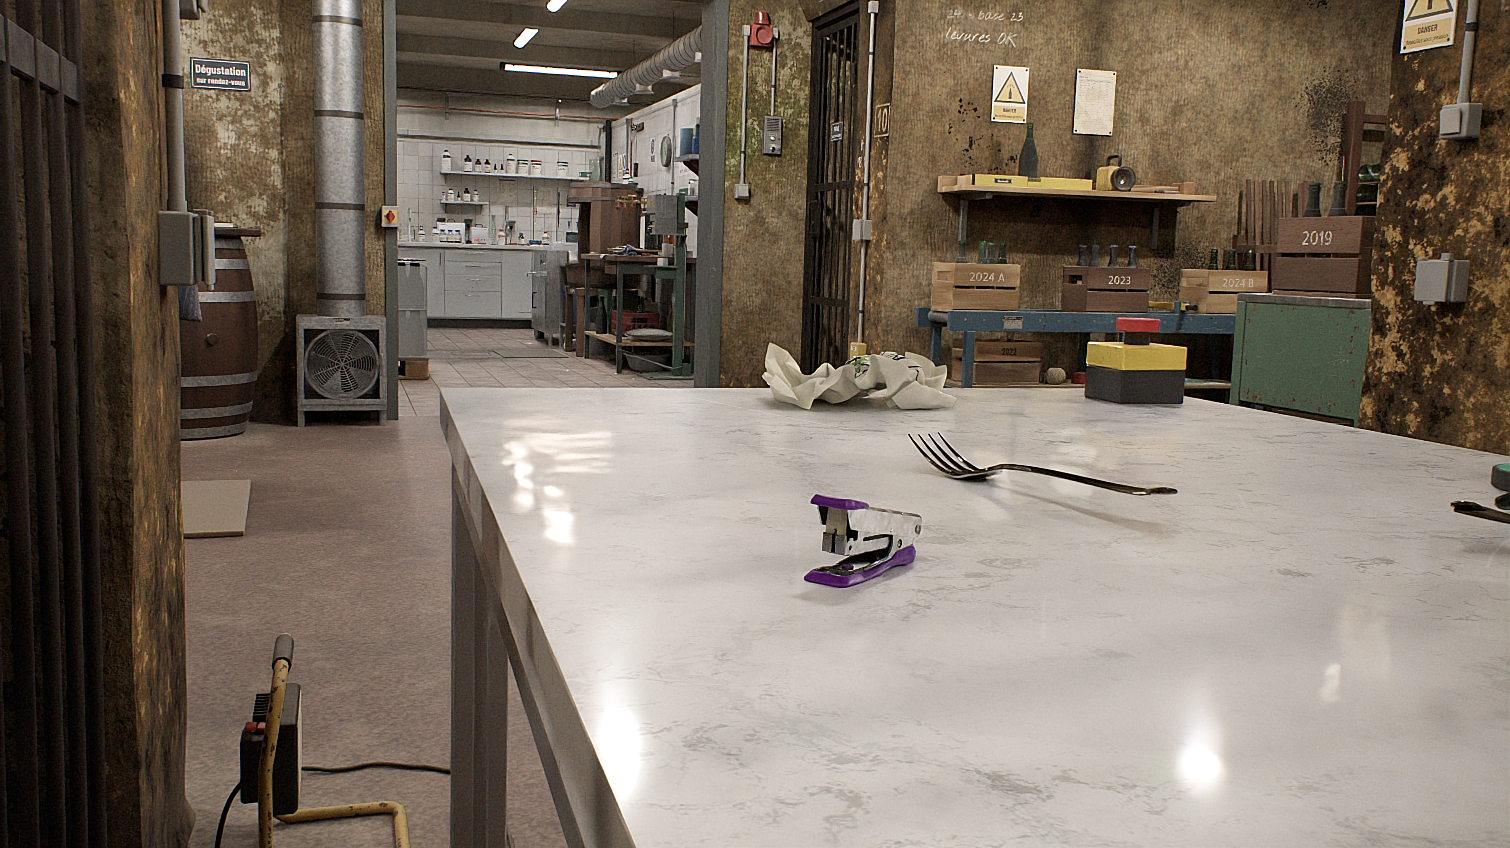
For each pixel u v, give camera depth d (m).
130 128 1.505
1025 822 0.305
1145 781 0.331
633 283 10.955
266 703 1.884
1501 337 2.856
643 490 0.714
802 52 6.946
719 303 6.973
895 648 0.437
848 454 0.867
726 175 6.907
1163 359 1.241
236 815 2.000
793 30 6.918
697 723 0.362
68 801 1.541
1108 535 0.631
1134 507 0.707
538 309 12.227
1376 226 3.194
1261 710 0.388
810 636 0.448
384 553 3.710
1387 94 6.773
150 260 1.605
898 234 6.062
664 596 0.495
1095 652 0.440
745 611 0.477
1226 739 0.363
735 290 7.002
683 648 0.430
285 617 3.054
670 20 10.916
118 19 1.468
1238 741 0.362
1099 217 6.364
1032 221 6.256
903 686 0.399
